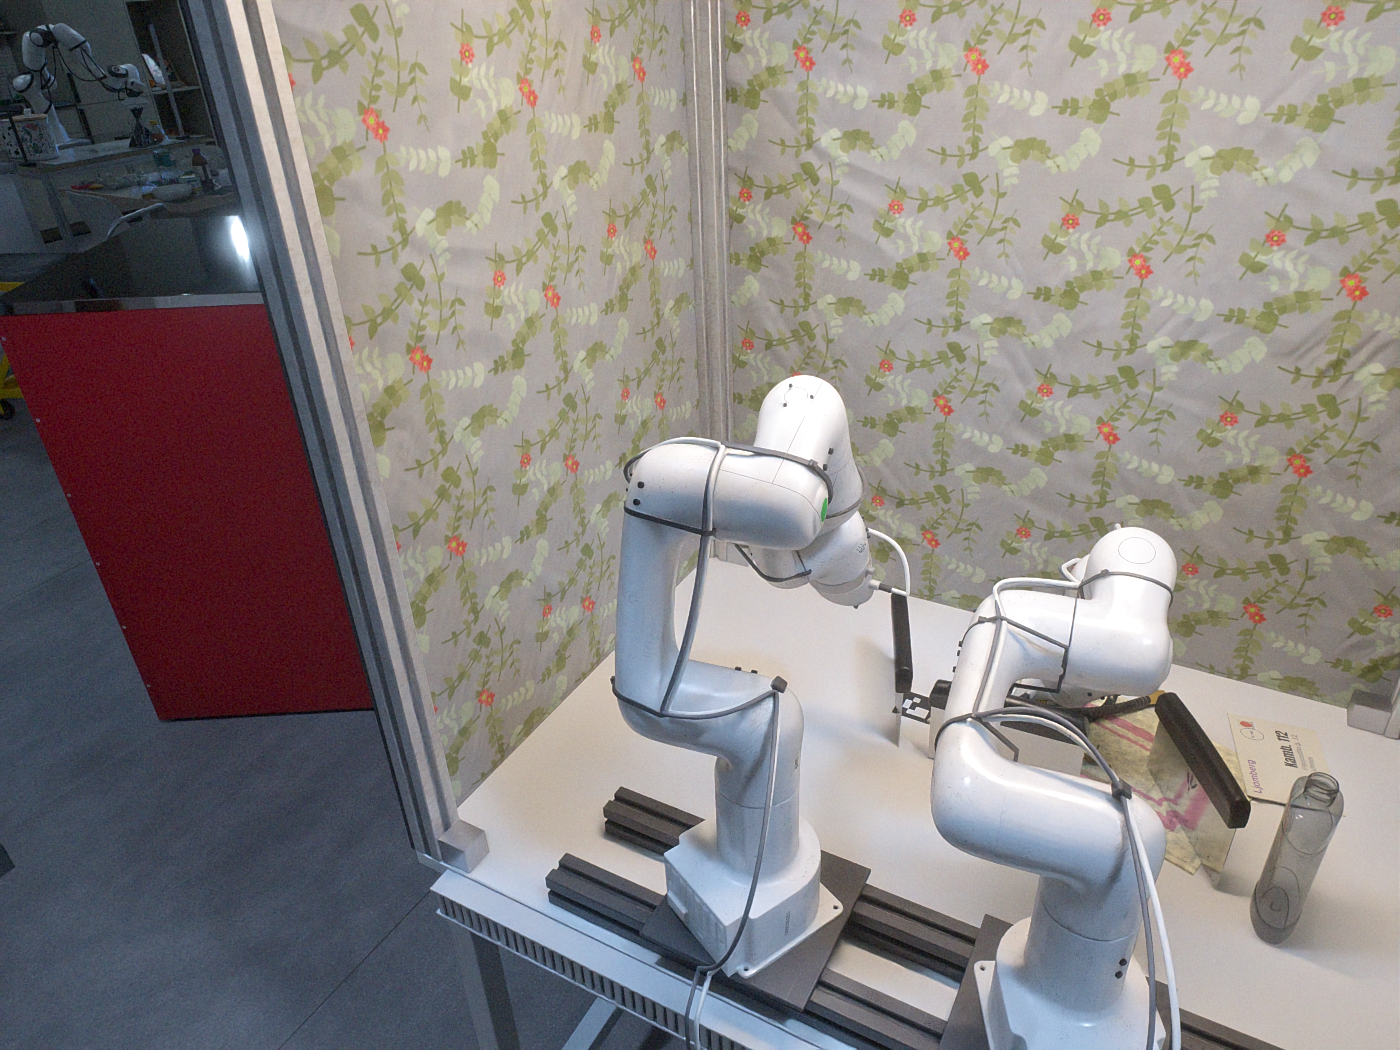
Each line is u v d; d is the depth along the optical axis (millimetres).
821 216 1319
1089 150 1126
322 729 2549
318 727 2557
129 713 2631
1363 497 1156
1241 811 989
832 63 1219
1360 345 1086
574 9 1058
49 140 5578
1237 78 1028
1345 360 1099
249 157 744
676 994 967
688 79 1278
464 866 1095
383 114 864
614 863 1105
